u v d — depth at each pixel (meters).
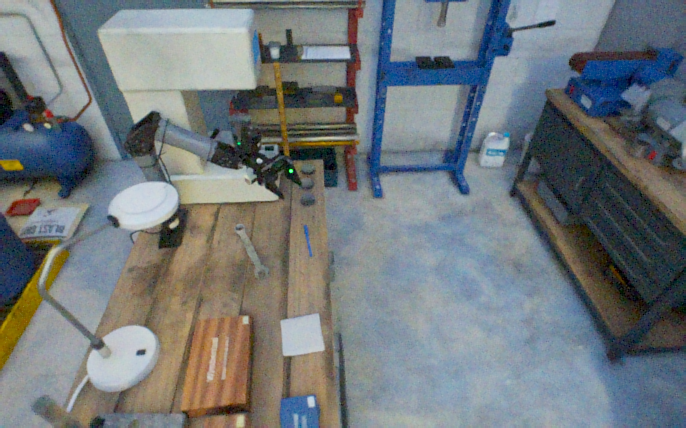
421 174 3.121
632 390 1.868
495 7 2.361
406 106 3.067
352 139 2.831
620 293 2.110
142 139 1.115
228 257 1.317
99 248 2.501
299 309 1.169
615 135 2.000
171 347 1.074
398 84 2.524
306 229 1.402
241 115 1.413
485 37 2.478
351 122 2.988
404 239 2.589
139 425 0.881
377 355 1.985
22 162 2.603
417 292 2.275
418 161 3.254
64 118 2.559
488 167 3.201
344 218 2.733
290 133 2.881
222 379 0.961
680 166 1.704
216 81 1.200
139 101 1.237
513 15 2.660
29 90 2.783
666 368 1.951
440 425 1.744
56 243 2.343
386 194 2.932
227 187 1.466
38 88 2.778
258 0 2.237
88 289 2.265
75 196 2.876
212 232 1.403
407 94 2.999
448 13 2.623
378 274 2.370
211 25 1.115
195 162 1.406
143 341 1.060
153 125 1.101
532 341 2.052
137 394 0.980
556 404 1.817
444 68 2.457
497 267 2.421
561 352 2.008
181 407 0.911
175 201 0.960
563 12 2.669
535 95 3.078
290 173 1.258
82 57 2.652
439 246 2.546
